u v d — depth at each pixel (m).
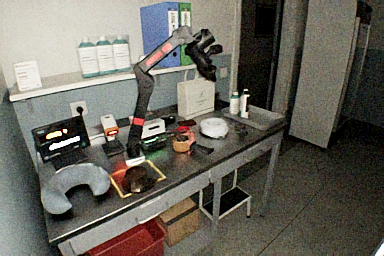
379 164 2.202
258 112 1.483
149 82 0.855
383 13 2.436
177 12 1.013
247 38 3.827
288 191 1.947
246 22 3.681
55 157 0.928
